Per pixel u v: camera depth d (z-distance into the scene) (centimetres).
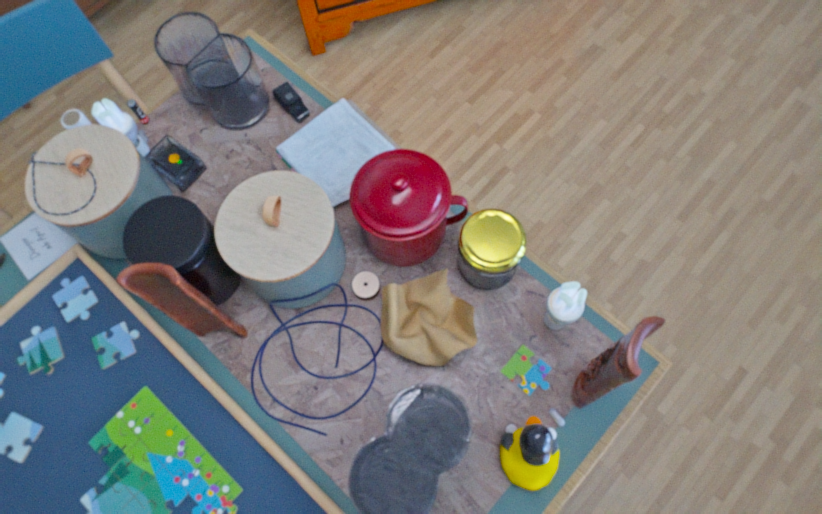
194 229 69.9
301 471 72.6
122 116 84.8
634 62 181.6
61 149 77.3
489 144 173.4
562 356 77.7
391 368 78.2
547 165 169.8
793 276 154.1
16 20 94.5
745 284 154.0
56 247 87.2
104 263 86.0
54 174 75.9
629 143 171.2
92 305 82.9
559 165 169.7
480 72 183.0
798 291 152.6
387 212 72.1
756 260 156.2
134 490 73.2
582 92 178.5
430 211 72.6
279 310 81.9
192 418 76.6
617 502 136.3
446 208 73.8
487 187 168.2
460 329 78.2
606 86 178.9
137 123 94.7
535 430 65.7
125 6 200.1
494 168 170.3
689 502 135.5
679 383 145.5
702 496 135.9
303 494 72.5
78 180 75.4
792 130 170.1
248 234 71.4
